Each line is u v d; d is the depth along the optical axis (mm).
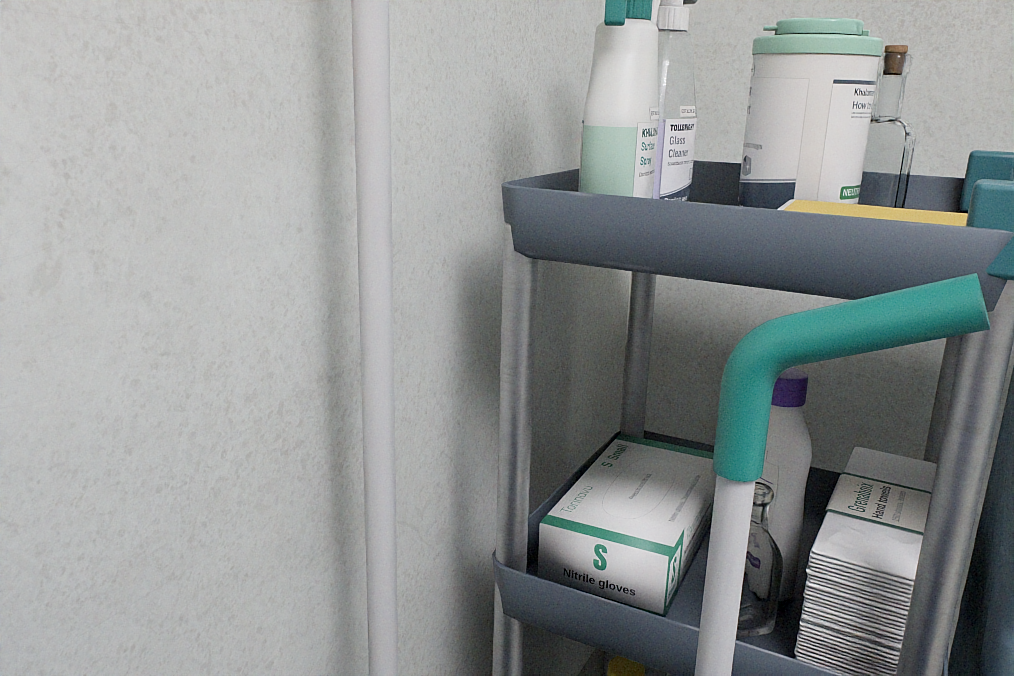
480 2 706
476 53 714
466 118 716
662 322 1172
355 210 601
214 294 495
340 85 565
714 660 478
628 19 618
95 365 430
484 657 936
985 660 610
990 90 923
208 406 505
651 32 621
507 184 639
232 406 523
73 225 407
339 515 644
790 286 554
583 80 923
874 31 961
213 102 471
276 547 583
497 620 751
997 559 659
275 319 545
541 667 1109
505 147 787
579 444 1101
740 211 553
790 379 727
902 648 592
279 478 574
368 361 532
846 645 658
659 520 777
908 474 790
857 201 734
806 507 945
